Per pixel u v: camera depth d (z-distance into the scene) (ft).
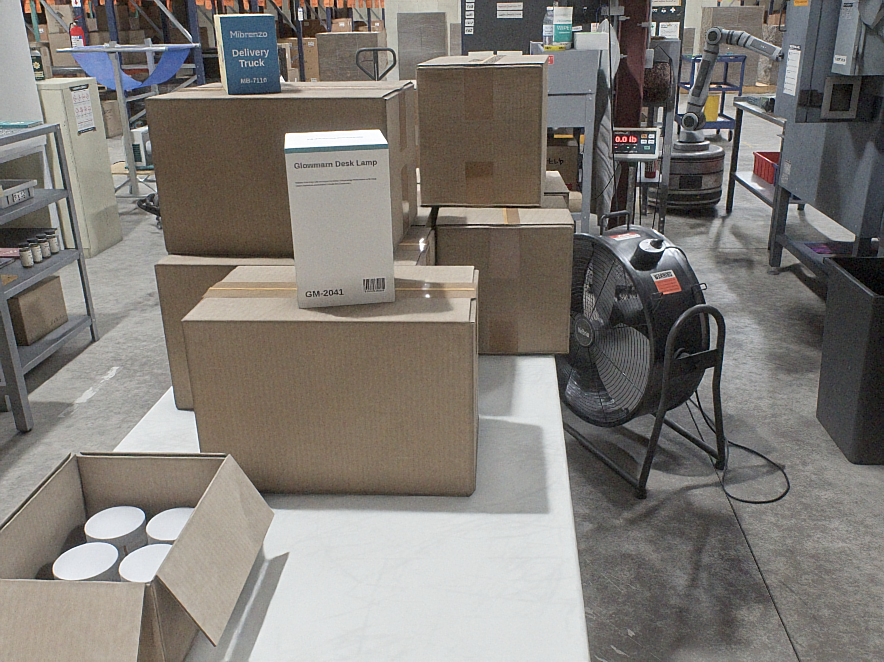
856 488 8.506
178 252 4.839
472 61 5.771
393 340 3.784
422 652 3.081
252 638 3.166
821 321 13.003
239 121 4.519
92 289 15.200
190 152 4.614
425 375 3.838
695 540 7.726
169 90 36.491
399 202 4.880
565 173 15.279
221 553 3.153
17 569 3.161
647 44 15.613
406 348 3.794
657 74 16.163
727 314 13.373
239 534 3.317
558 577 3.474
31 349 11.435
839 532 7.803
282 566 3.576
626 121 16.263
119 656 2.708
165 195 4.724
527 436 4.627
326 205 3.747
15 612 2.761
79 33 31.523
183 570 2.910
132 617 2.736
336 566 3.569
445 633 3.173
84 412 10.462
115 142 33.058
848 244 14.055
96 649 2.718
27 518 3.227
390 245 3.866
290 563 3.594
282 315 3.829
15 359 9.667
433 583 3.452
